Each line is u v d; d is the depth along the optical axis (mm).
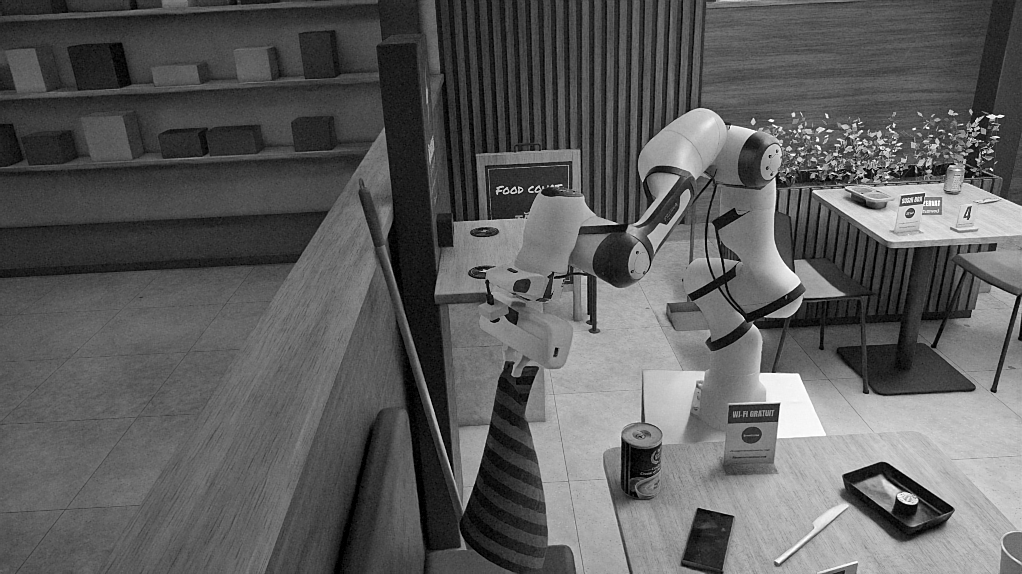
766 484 1472
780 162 1403
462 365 2927
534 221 1197
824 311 3393
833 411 3015
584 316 3945
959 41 4543
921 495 1405
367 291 1626
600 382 3308
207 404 1055
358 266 1538
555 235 1186
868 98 4659
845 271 3599
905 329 3198
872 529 1344
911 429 2877
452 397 2366
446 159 4677
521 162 3565
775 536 1338
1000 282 3038
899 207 2720
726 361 1664
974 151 3791
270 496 859
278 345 1218
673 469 1529
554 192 1194
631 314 3942
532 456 1323
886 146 4780
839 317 3706
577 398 3193
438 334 2094
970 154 3824
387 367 1850
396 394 1979
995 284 3049
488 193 3625
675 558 1299
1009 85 3589
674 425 1744
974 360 3340
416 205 1949
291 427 991
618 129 4663
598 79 4542
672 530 1364
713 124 1354
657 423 1755
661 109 4639
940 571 1245
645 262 1203
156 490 879
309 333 1254
